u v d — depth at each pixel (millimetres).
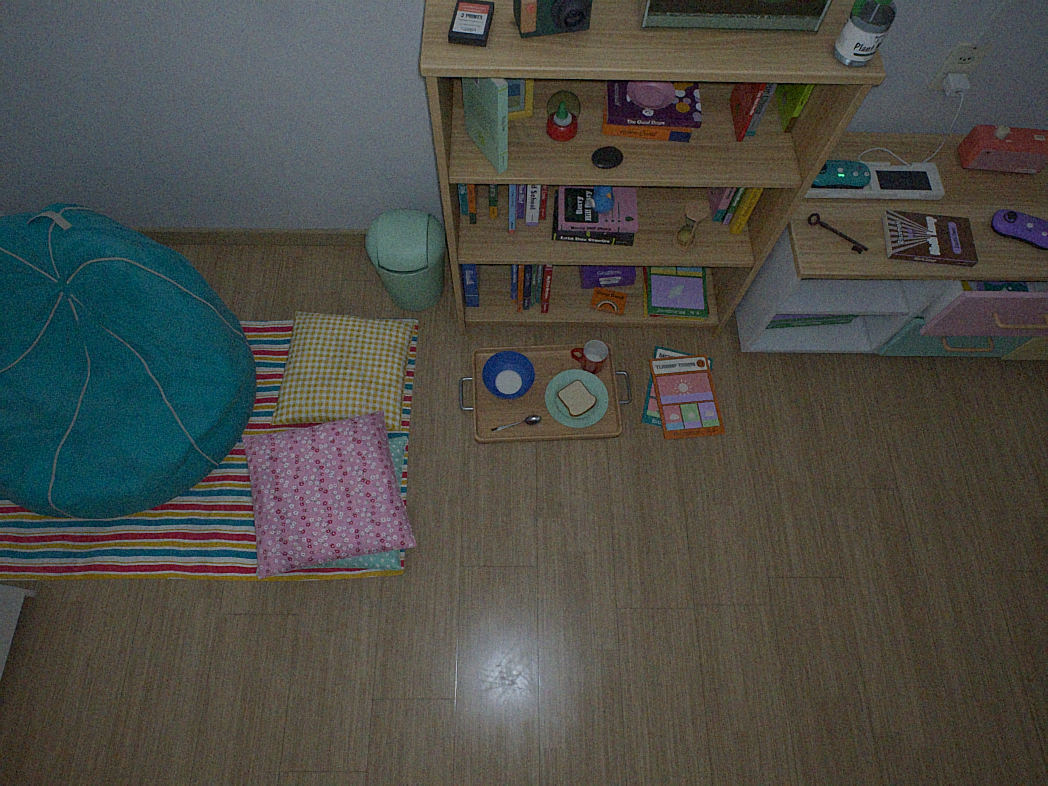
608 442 1780
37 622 1566
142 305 1517
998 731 1514
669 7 1066
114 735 1474
